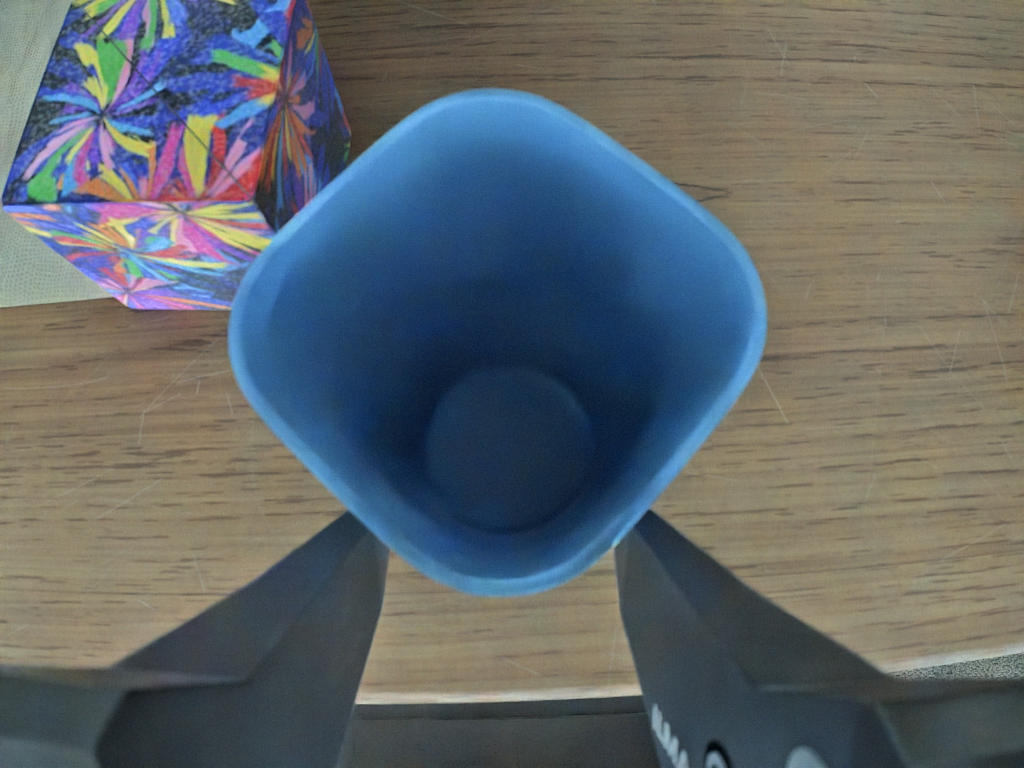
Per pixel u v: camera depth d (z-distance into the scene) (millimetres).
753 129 215
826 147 212
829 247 202
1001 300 195
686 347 117
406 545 85
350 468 102
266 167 147
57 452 193
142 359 201
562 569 83
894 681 65
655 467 92
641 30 228
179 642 75
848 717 52
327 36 232
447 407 190
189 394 197
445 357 174
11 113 230
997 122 213
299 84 165
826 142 213
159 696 53
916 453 183
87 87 152
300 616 82
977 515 177
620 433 157
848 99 217
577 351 165
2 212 218
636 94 220
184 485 189
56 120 149
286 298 105
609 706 705
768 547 178
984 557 174
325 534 103
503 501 182
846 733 52
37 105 151
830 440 186
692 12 230
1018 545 174
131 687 51
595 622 175
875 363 191
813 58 222
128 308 206
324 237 104
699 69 222
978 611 170
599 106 219
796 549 178
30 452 194
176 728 56
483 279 151
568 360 174
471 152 114
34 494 190
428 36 230
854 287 198
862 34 225
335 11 236
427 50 228
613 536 84
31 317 206
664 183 97
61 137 148
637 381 144
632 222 109
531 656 173
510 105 104
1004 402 186
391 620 177
